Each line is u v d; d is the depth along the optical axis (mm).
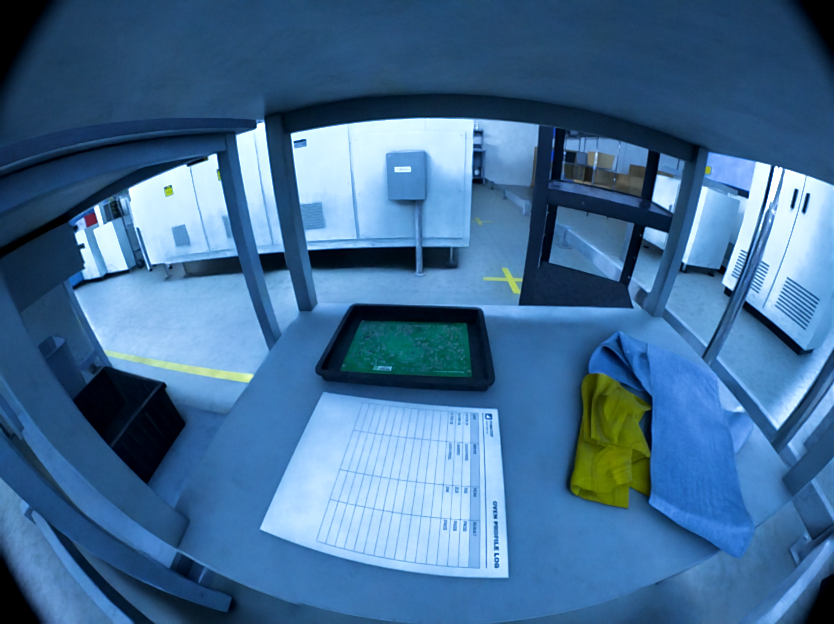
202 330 1352
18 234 278
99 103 100
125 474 148
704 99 155
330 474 295
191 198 1660
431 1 120
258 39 133
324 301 1605
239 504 249
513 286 1732
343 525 244
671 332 518
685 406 324
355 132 1475
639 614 332
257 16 103
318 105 412
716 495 191
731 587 267
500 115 412
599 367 437
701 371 366
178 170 1535
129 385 527
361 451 325
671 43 98
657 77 160
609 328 542
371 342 513
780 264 1048
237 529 223
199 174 1567
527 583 192
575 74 224
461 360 468
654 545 189
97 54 53
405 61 237
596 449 300
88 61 52
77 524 129
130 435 387
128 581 308
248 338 1291
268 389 413
